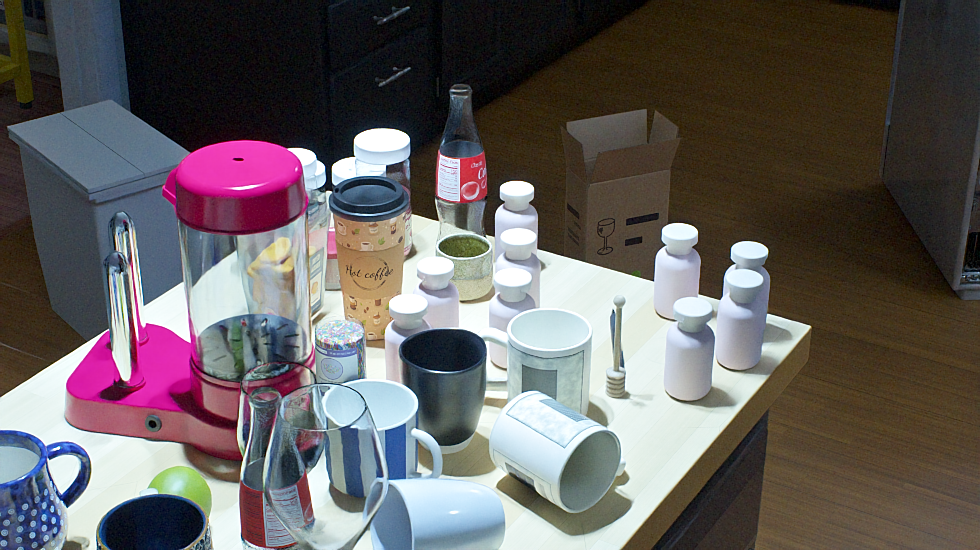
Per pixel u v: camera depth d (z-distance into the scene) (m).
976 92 3.504
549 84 4.827
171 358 1.671
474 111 4.646
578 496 1.523
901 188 4.030
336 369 1.528
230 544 1.465
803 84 4.840
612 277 1.895
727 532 1.760
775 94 4.772
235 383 1.551
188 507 1.355
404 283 1.880
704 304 1.643
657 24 5.269
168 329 1.721
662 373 1.716
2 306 3.683
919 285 3.790
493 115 4.627
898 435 3.259
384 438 1.466
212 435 1.572
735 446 1.674
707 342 1.639
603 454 1.530
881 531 2.991
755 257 1.730
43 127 3.496
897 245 3.961
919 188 3.895
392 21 3.991
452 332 1.594
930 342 3.569
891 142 4.097
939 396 3.383
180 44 4.015
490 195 4.185
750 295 1.680
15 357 3.495
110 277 1.558
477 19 4.342
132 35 4.087
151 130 3.484
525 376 1.602
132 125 3.506
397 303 1.641
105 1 4.000
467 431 1.572
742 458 1.770
